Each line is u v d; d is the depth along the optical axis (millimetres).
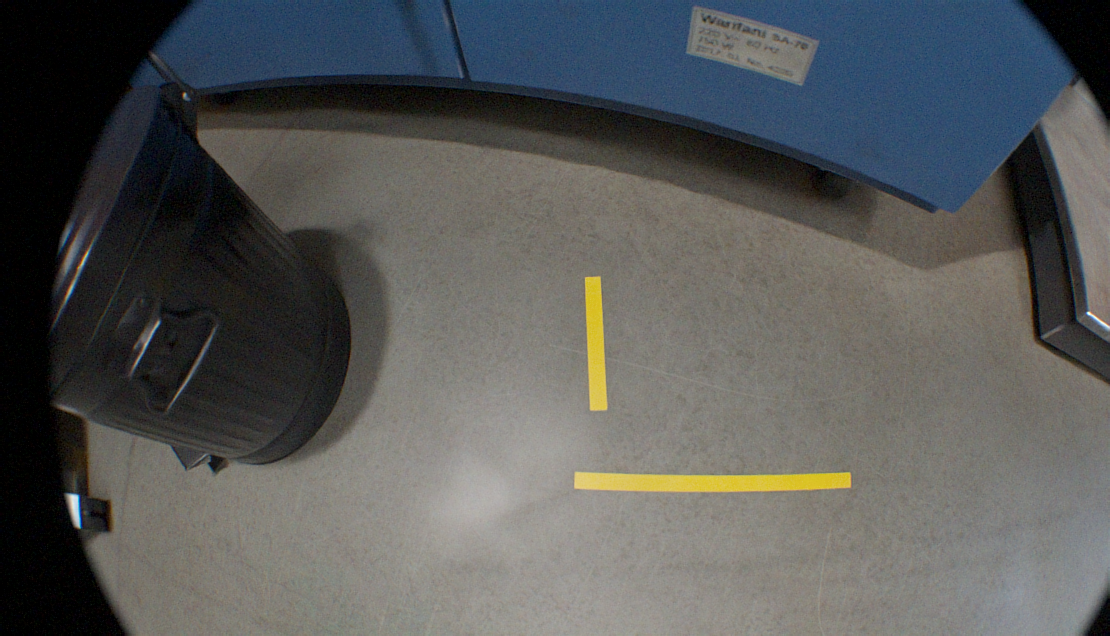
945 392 377
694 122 337
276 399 297
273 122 481
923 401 375
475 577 336
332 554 337
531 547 344
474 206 429
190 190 179
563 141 451
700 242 417
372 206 431
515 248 415
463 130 458
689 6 218
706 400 377
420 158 448
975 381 380
